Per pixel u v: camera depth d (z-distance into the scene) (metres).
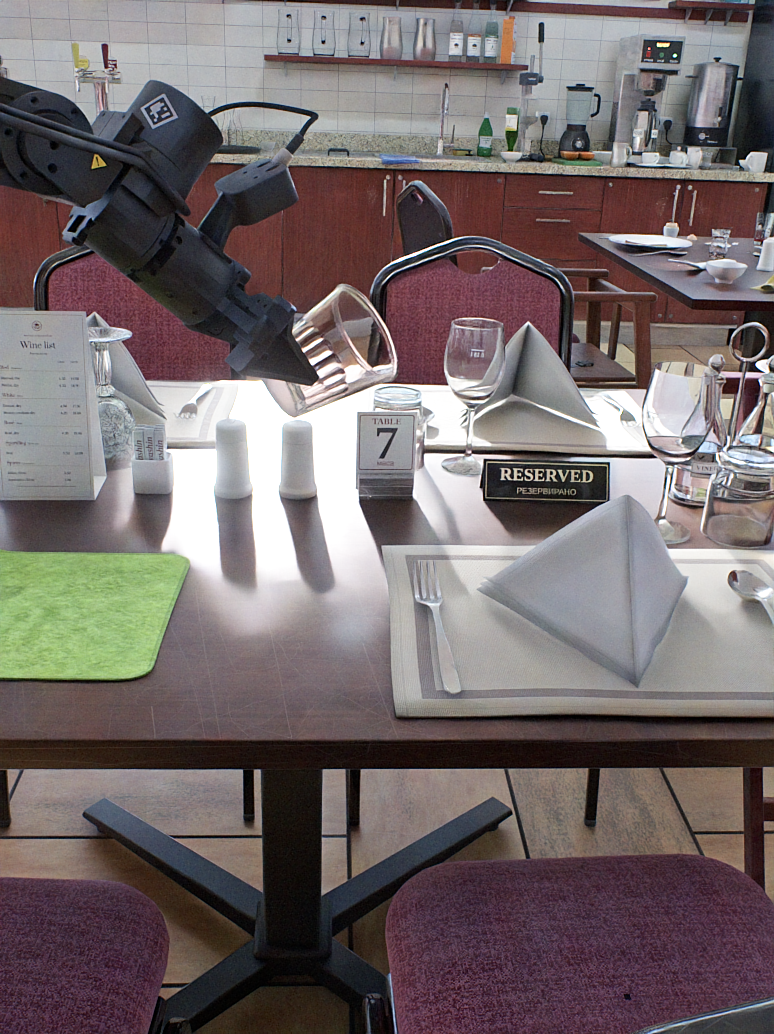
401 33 4.975
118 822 1.630
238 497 1.113
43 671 0.770
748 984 0.849
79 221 0.656
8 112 0.497
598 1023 0.806
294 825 1.285
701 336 5.207
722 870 0.983
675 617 0.887
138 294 1.809
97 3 4.965
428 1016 0.821
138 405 1.419
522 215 4.843
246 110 5.204
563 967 0.857
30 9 4.960
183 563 0.954
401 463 1.131
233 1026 1.326
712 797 1.804
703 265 2.806
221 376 1.852
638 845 1.681
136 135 0.628
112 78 4.720
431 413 1.392
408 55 5.134
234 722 0.721
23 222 4.740
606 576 0.806
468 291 1.832
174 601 0.883
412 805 1.757
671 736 0.724
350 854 1.639
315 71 5.144
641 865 0.986
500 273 1.830
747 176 4.775
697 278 2.668
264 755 0.708
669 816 1.752
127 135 0.618
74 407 1.072
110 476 1.166
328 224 4.815
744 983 0.850
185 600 0.890
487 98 5.238
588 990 0.836
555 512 1.111
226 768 0.711
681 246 3.094
